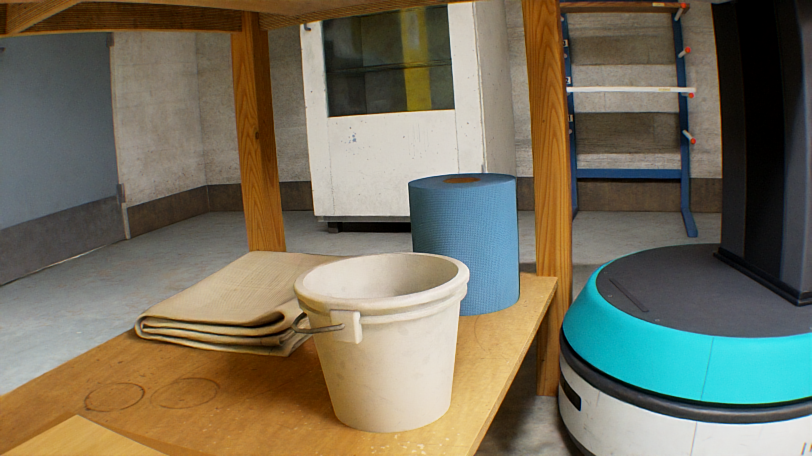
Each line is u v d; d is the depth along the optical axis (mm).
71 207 2611
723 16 901
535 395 1162
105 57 2752
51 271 2412
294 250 2495
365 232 2731
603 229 2460
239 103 1254
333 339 579
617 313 833
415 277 721
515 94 2845
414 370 599
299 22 1192
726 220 1001
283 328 838
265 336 853
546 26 1001
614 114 2695
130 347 877
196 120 3493
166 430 627
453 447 581
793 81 719
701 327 739
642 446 746
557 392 1140
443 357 620
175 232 3073
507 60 2768
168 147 3274
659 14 2502
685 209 2579
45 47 2356
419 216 948
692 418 685
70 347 1516
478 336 858
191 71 3416
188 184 3452
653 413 727
